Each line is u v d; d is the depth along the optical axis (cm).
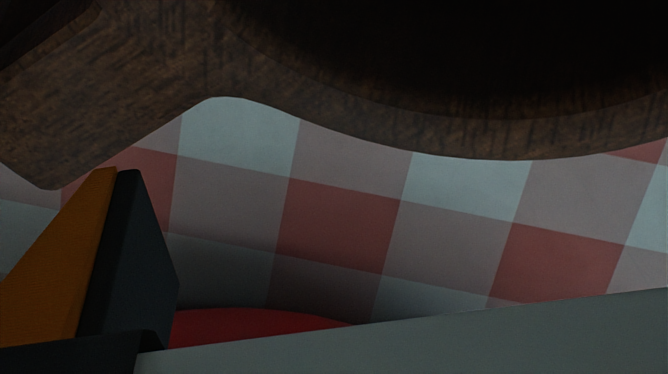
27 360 8.5
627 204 47.5
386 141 23.9
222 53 23.2
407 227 49.3
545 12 24.8
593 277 49.7
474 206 48.4
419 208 48.7
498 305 51.0
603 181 47.1
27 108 24.7
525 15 24.8
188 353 8.4
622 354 7.8
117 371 8.3
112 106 24.3
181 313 49.3
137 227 14.2
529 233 48.8
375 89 23.5
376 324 8.3
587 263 49.3
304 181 48.6
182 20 22.9
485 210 48.4
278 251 50.7
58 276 13.2
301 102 23.6
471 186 47.8
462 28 24.8
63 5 24.1
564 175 47.1
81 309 13.1
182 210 50.0
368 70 23.7
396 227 49.3
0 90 24.5
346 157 47.7
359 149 47.4
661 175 46.7
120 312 13.4
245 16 23.2
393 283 51.0
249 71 23.3
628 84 22.7
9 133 25.1
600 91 22.9
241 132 47.6
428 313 51.7
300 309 52.3
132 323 13.6
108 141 24.9
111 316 13.1
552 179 47.3
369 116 23.6
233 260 51.2
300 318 48.8
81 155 25.2
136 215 14.2
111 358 8.4
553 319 8.1
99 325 12.9
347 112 23.6
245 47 23.2
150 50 23.4
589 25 24.1
